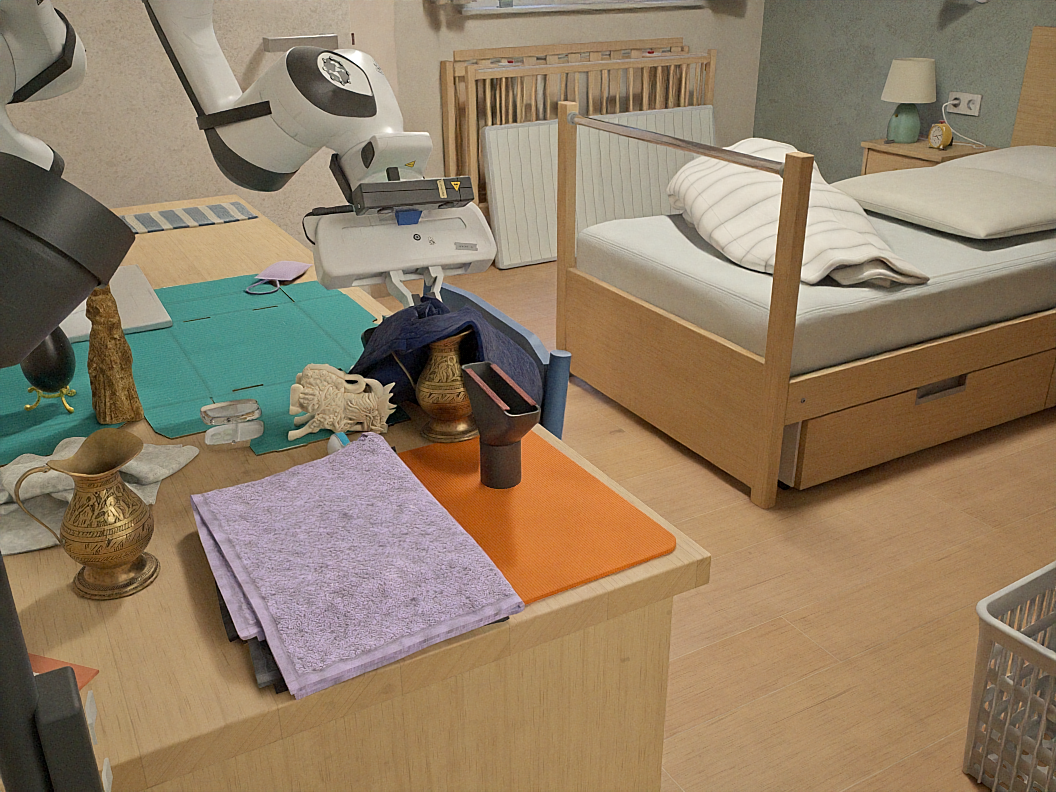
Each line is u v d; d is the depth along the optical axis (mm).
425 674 723
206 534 819
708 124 4517
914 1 4102
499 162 4058
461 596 745
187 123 2163
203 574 813
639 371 2717
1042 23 3644
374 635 711
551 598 777
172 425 1065
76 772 421
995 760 1616
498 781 818
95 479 753
